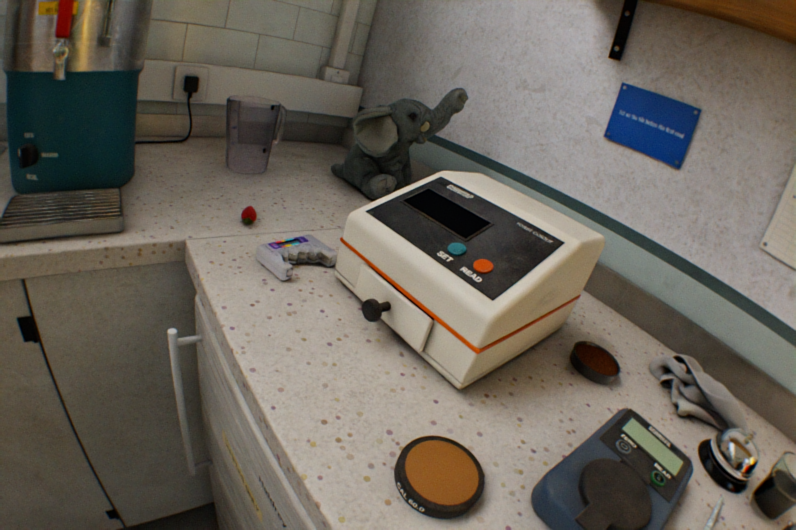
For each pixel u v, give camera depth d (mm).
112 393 533
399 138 768
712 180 475
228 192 656
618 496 225
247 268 458
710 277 492
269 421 277
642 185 570
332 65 1057
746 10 333
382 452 278
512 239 392
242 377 318
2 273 333
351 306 445
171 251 474
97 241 415
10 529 479
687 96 484
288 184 768
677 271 536
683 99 490
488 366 370
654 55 512
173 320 549
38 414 454
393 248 397
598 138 621
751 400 425
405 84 998
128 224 472
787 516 240
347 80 1103
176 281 523
